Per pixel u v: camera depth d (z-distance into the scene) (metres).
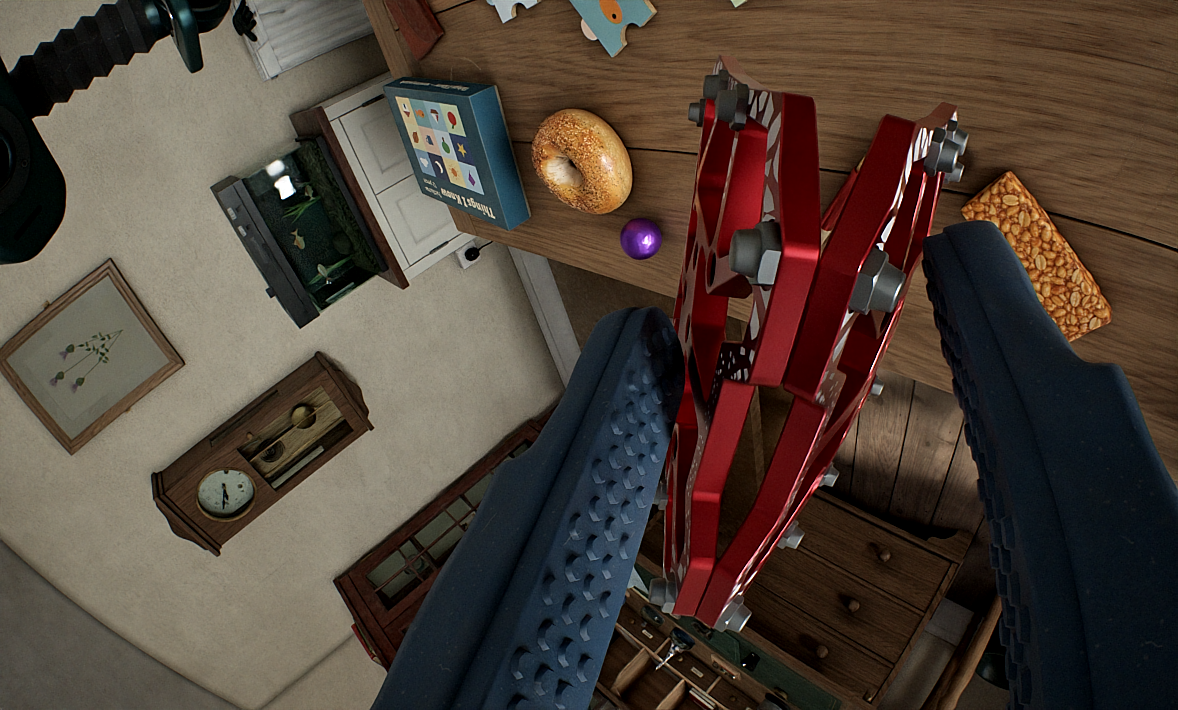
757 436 1.242
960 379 0.055
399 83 0.714
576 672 0.053
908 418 1.406
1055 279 0.269
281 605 1.971
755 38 0.348
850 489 1.786
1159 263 0.216
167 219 1.360
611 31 0.429
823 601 1.447
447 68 0.656
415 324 2.075
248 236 1.288
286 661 2.045
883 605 1.371
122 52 0.176
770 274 0.052
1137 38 0.165
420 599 1.944
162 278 1.396
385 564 2.295
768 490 0.078
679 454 0.098
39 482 1.211
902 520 1.650
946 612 1.640
